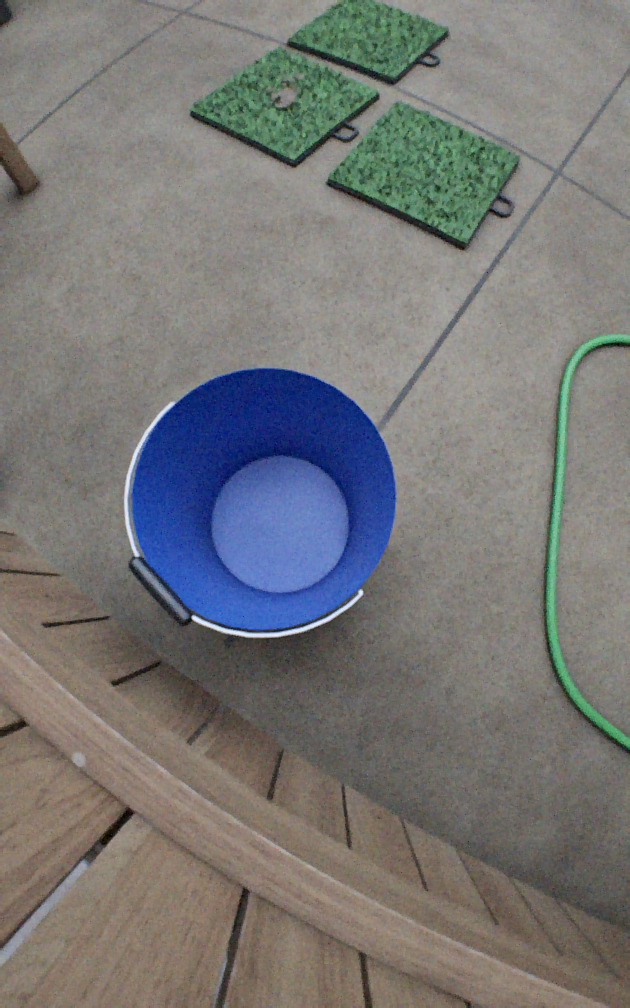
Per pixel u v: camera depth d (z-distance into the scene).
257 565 0.766
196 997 0.188
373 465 0.599
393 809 0.699
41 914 0.449
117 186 0.907
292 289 0.861
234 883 0.307
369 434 0.567
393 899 0.325
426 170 0.898
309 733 0.721
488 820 0.696
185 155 0.924
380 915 0.305
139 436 0.804
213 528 0.775
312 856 0.329
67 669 0.366
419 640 0.752
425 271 0.875
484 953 0.301
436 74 0.993
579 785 0.707
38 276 0.863
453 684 0.739
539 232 0.902
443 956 0.297
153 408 0.814
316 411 0.627
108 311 0.848
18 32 1.037
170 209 0.894
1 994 0.131
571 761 0.715
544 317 0.863
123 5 1.053
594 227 0.912
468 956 0.297
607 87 1.015
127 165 0.919
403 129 0.924
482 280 0.873
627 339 0.843
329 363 0.834
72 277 0.863
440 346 0.845
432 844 0.615
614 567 0.778
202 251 0.875
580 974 0.326
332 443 0.686
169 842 0.309
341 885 0.310
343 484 0.767
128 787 0.320
